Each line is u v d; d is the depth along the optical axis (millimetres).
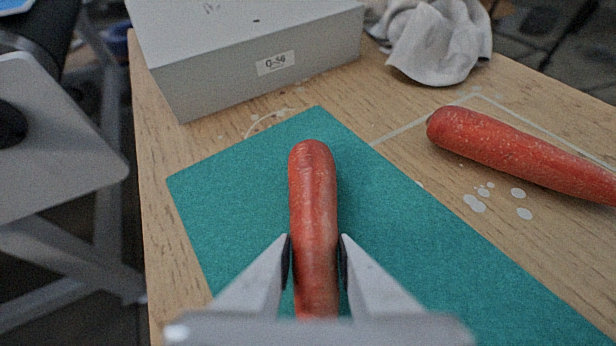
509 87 302
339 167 235
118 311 901
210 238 197
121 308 906
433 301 161
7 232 496
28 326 887
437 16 303
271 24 288
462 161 235
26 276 1001
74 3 682
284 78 323
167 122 297
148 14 332
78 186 475
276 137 266
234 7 330
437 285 167
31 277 997
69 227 1132
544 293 160
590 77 1609
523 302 158
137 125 297
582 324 149
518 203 204
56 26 528
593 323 151
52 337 861
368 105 295
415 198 209
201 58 256
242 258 186
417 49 310
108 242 791
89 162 452
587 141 241
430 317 78
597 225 189
